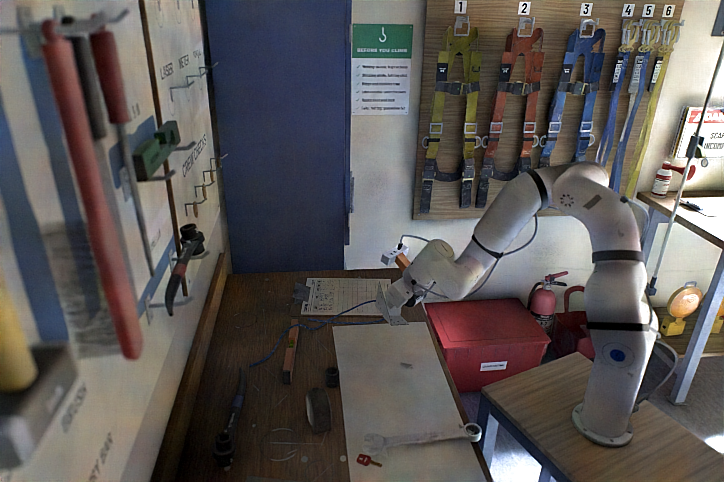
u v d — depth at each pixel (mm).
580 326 2671
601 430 1096
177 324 1041
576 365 1332
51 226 537
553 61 2286
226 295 1604
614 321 925
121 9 770
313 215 1761
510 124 2388
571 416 1166
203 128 1379
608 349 951
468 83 2239
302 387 1230
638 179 2609
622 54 2274
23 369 383
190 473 1002
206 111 1430
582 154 2452
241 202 1712
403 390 1225
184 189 1138
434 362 1323
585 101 2328
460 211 2552
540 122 2401
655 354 2859
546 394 1230
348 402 1185
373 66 2224
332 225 1785
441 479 999
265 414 1148
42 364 410
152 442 919
